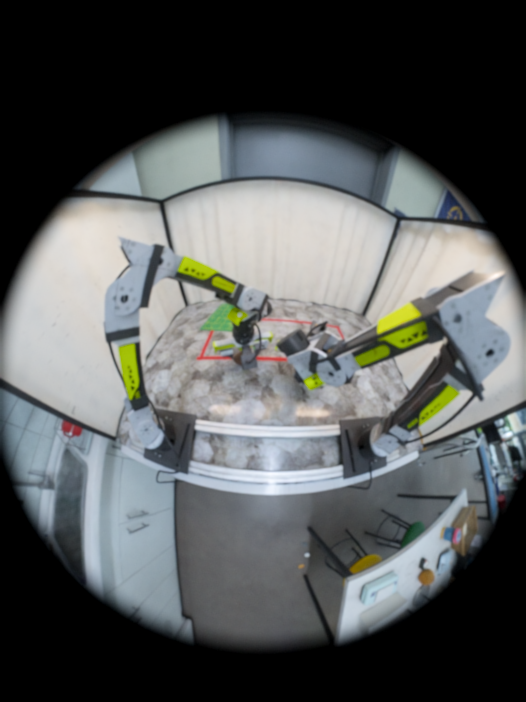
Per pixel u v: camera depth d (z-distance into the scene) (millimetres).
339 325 713
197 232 414
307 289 764
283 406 446
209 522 695
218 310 763
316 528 673
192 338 625
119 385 381
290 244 519
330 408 441
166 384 480
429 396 102
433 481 607
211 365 531
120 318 99
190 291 776
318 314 762
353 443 326
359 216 265
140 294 103
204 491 859
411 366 461
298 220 379
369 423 355
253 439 388
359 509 715
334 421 416
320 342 225
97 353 251
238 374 509
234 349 577
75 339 147
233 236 478
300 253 567
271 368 525
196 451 358
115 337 104
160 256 89
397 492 710
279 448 375
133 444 313
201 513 735
